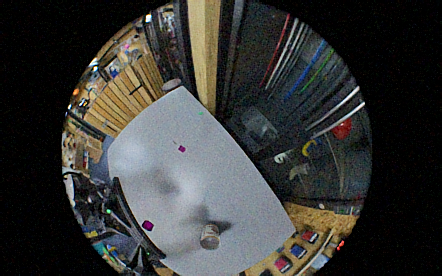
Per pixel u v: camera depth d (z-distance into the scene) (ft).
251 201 1.124
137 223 0.837
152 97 2.500
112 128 1.664
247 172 1.241
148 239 0.750
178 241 0.868
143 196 1.044
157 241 0.802
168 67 3.162
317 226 0.738
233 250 0.854
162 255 0.648
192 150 1.298
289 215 2.209
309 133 0.871
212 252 0.835
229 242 0.914
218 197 1.133
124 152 1.221
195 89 2.661
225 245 0.893
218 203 1.109
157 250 0.682
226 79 1.642
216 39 0.729
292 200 2.201
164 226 0.935
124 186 1.036
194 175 1.202
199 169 1.228
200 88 2.127
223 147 1.329
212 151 1.306
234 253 0.829
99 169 3.013
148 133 1.351
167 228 0.930
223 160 1.276
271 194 1.153
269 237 0.913
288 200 2.449
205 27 0.406
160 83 2.585
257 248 0.846
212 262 0.741
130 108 1.885
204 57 1.073
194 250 0.831
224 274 0.583
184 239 0.895
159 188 1.114
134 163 1.183
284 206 2.907
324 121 0.534
